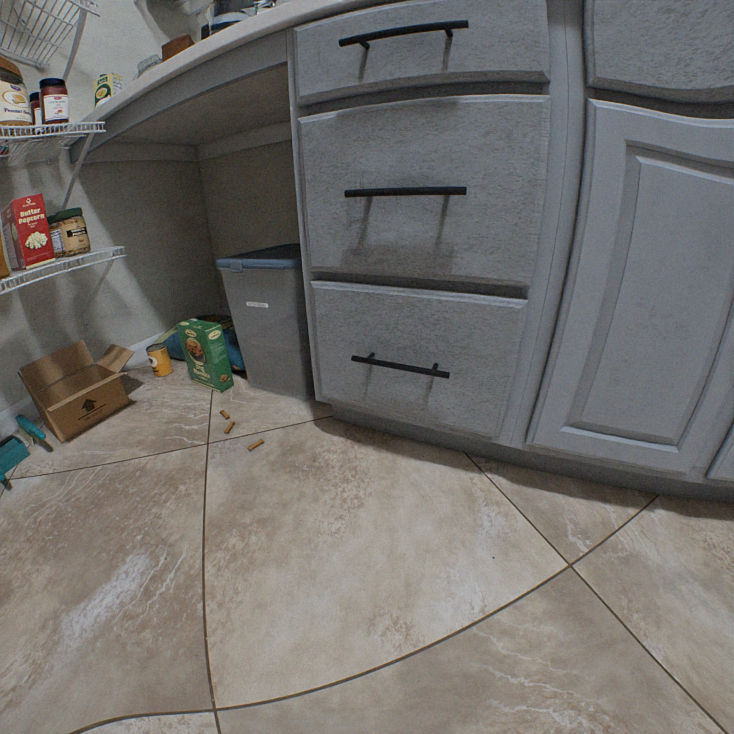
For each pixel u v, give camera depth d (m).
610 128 0.322
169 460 0.756
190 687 0.327
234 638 0.405
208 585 0.480
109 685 0.295
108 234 1.059
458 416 0.612
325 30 0.406
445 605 0.449
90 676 0.298
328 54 0.424
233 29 0.451
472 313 0.517
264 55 0.478
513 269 0.460
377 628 0.424
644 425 0.459
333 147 0.493
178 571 0.499
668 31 0.233
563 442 0.538
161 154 1.150
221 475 0.714
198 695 0.318
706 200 0.293
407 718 0.305
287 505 0.639
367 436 0.831
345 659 0.384
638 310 0.402
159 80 0.563
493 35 0.327
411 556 0.530
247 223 1.377
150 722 0.265
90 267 1.024
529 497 0.626
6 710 0.257
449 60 0.368
